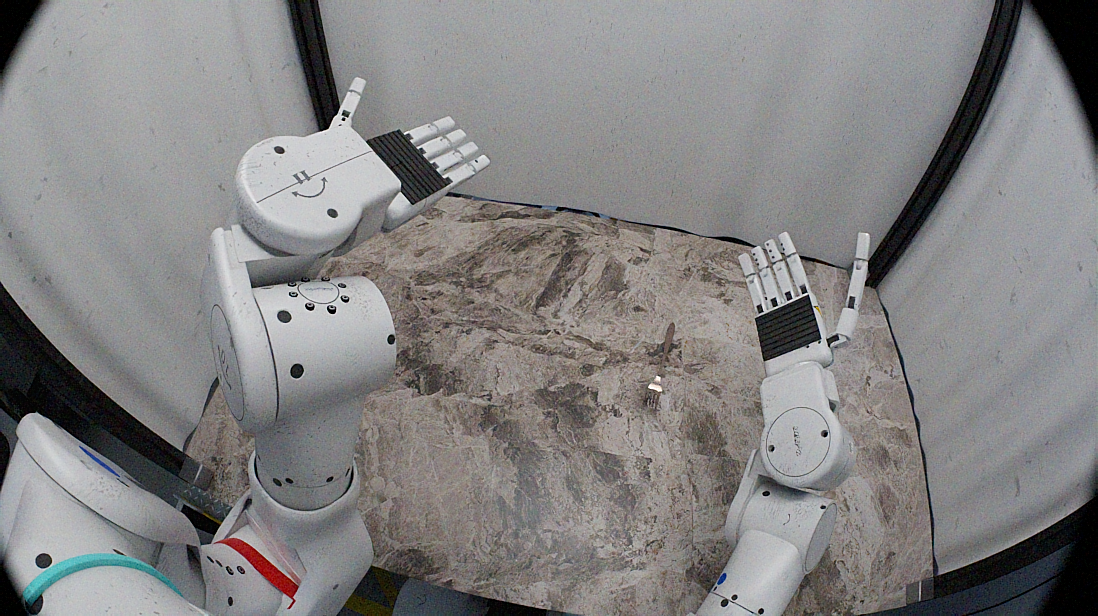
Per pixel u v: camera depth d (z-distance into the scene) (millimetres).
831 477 328
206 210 552
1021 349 365
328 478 262
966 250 518
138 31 306
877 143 610
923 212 631
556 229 872
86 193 316
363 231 292
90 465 115
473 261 810
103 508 108
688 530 523
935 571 571
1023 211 366
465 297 756
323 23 633
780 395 370
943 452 517
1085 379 211
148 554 132
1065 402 248
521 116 753
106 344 381
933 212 624
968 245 511
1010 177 383
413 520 523
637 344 707
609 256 830
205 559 228
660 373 663
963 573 337
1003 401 393
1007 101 353
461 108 765
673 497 552
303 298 213
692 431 613
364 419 608
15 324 211
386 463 570
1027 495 285
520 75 686
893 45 455
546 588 477
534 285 778
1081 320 232
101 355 377
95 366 368
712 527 524
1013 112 346
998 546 312
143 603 68
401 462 572
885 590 433
